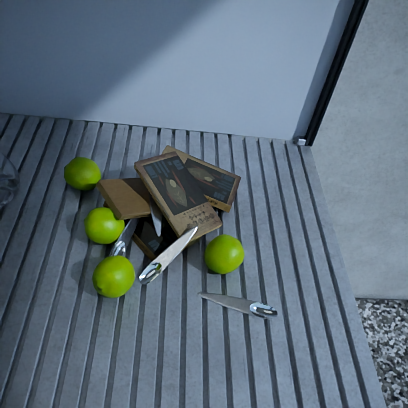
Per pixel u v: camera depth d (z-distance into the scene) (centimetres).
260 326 70.8
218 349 67.1
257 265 80.9
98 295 71.7
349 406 63.5
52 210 82.3
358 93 112.0
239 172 97.0
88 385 60.8
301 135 107.1
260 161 102.6
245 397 62.5
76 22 85.7
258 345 68.4
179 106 100.4
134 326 67.9
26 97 98.0
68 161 92.3
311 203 92.9
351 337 71.6
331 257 83.0
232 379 64.1
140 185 83.2
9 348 63.0
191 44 89.4
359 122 118.8
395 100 114.0
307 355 68.3
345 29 86.9
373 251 163.4
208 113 101.9
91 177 83.2
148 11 84.3
